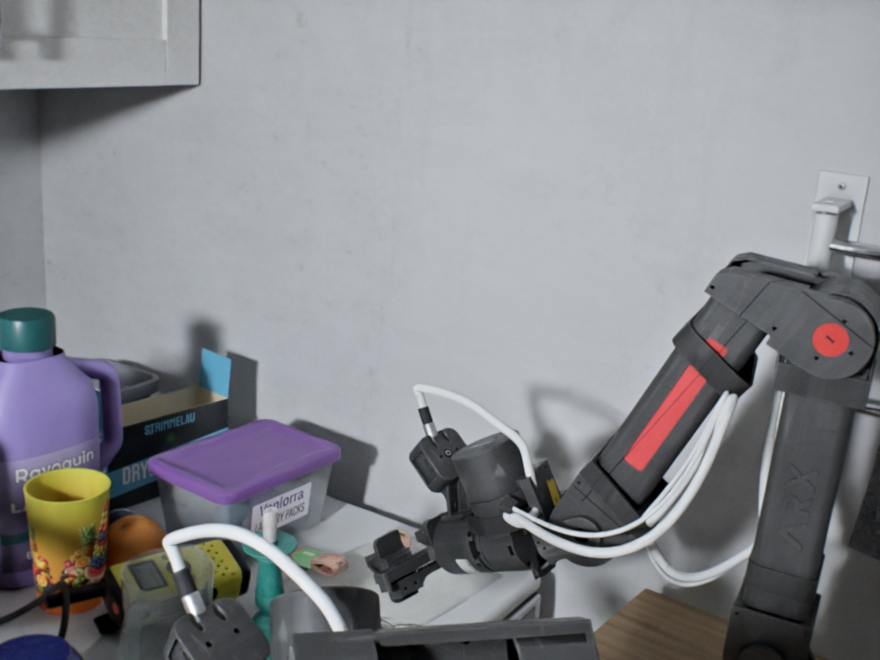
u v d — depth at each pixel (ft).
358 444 4.497
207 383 4.563
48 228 5.305
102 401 3.840
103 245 5.109
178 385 5.027
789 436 2.552
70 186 5.150
